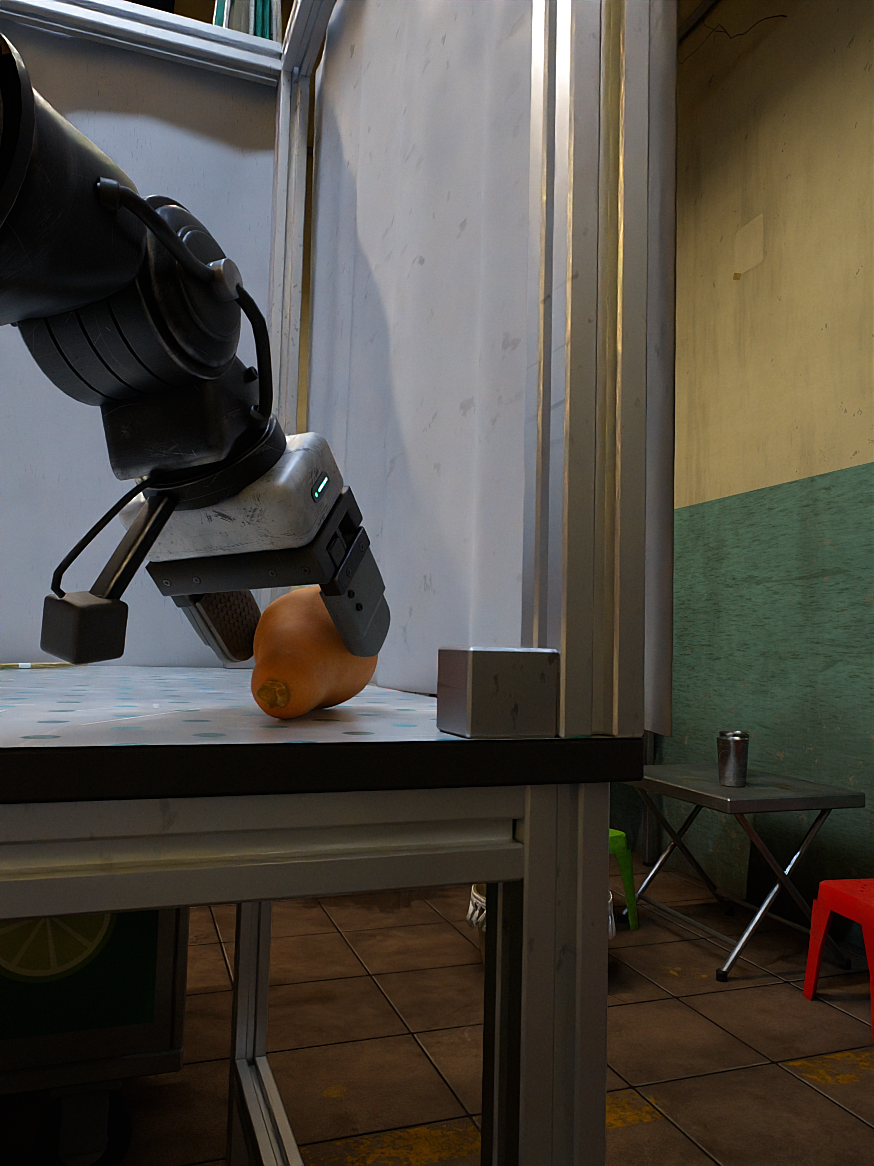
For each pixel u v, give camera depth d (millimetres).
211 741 302
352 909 2383
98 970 1098
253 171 1199
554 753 340
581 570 349
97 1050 1093
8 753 272
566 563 347
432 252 672
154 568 413
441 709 357
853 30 2344
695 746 2843
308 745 306
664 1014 1745
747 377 2687
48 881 283
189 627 1128
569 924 357
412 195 717
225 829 303
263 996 1077
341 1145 1260
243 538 383
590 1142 346
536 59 394
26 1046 1066
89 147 281
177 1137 1270
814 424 2409
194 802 300
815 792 2019
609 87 378
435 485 651
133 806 293
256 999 1075
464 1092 1420
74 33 1105
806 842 2030
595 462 356
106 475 1099
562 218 362
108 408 361
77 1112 1138
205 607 436
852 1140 1308
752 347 2672
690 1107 1391
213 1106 1357
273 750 301
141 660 1099
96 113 1126
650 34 413
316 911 2358
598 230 363
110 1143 1157
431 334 667
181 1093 1394
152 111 1148
